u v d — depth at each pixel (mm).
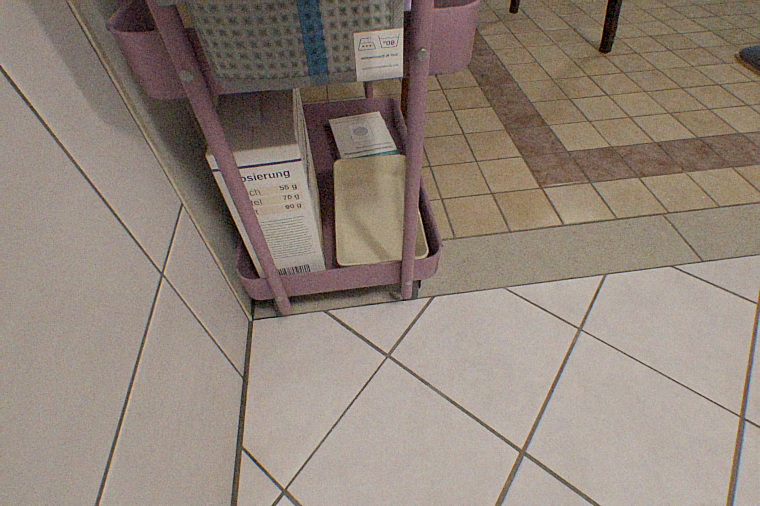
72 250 239
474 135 903
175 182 387
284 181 400
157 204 351
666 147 856
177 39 256
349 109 782
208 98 293
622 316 591
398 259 514
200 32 247
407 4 290
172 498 320
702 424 490
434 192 781
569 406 509
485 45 1210
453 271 653
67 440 218
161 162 363
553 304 607
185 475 346
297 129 414
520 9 1398
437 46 298
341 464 472
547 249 679
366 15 246
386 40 259
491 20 1336
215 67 265
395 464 470
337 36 252
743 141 863
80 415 230
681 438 481
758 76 1046
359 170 672
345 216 620
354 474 465
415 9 263
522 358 552
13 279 196
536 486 452
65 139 244
